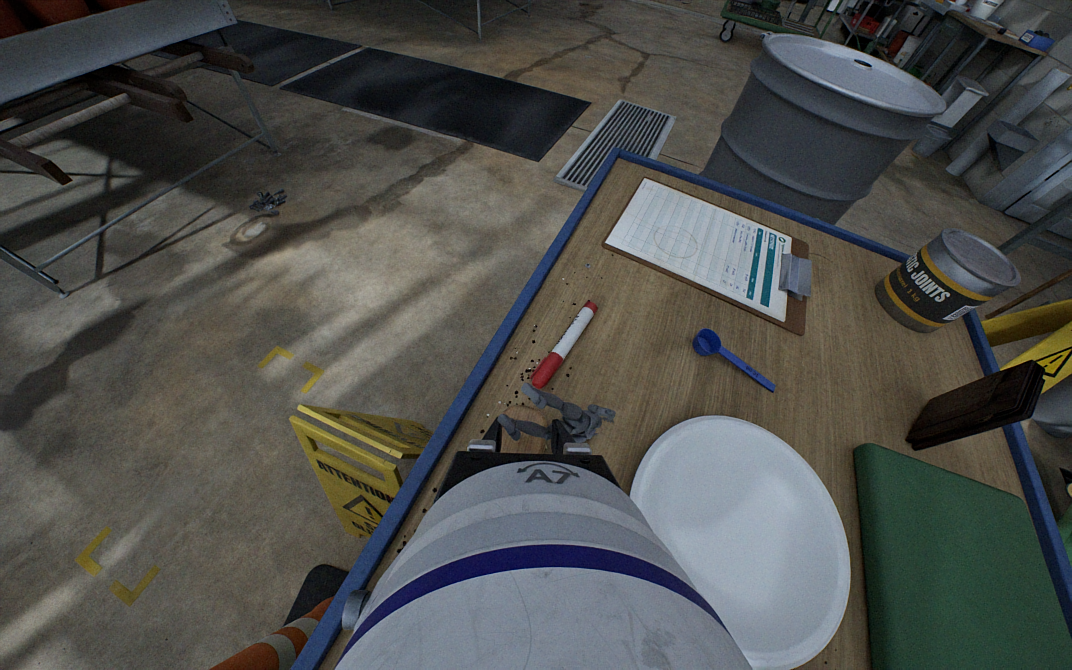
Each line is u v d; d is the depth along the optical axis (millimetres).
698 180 640
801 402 408
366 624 66
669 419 383
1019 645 255
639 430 373
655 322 455
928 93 1046
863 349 463
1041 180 2176
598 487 110
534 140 2169
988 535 306
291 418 534
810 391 418
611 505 101
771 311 479
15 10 935
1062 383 1282
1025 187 2238
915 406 418
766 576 300
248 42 2819
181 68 1340
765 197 1243
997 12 2803
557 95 2582
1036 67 2283
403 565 82
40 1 901
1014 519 316
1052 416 1295
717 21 4610
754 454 359
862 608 291
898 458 345
